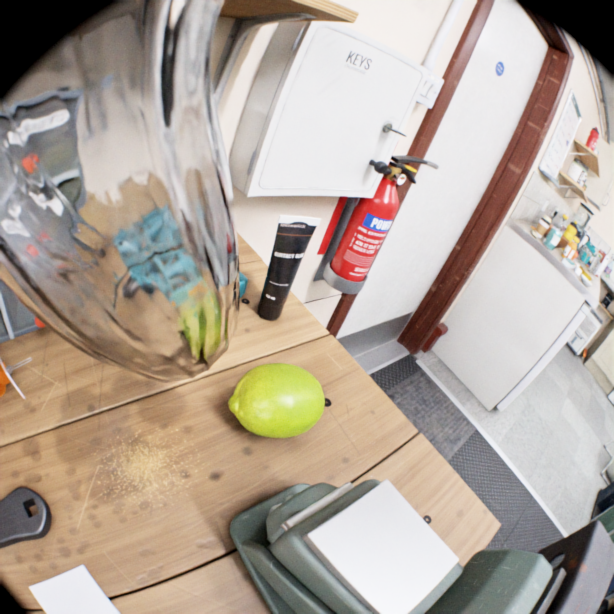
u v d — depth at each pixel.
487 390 1.743
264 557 0.156
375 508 0.147
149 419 0.239
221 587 0.167
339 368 0.343
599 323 2.493
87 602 0.113
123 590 0.137
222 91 0.351
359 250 0.701
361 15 0.323
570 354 2.793
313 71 0.329
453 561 0.132
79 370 0.240
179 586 0.157
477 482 1.384
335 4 0.172
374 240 0.686
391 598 0.113
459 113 0.800
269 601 0.161
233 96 0.370
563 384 2.308
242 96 0.378
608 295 2.655
